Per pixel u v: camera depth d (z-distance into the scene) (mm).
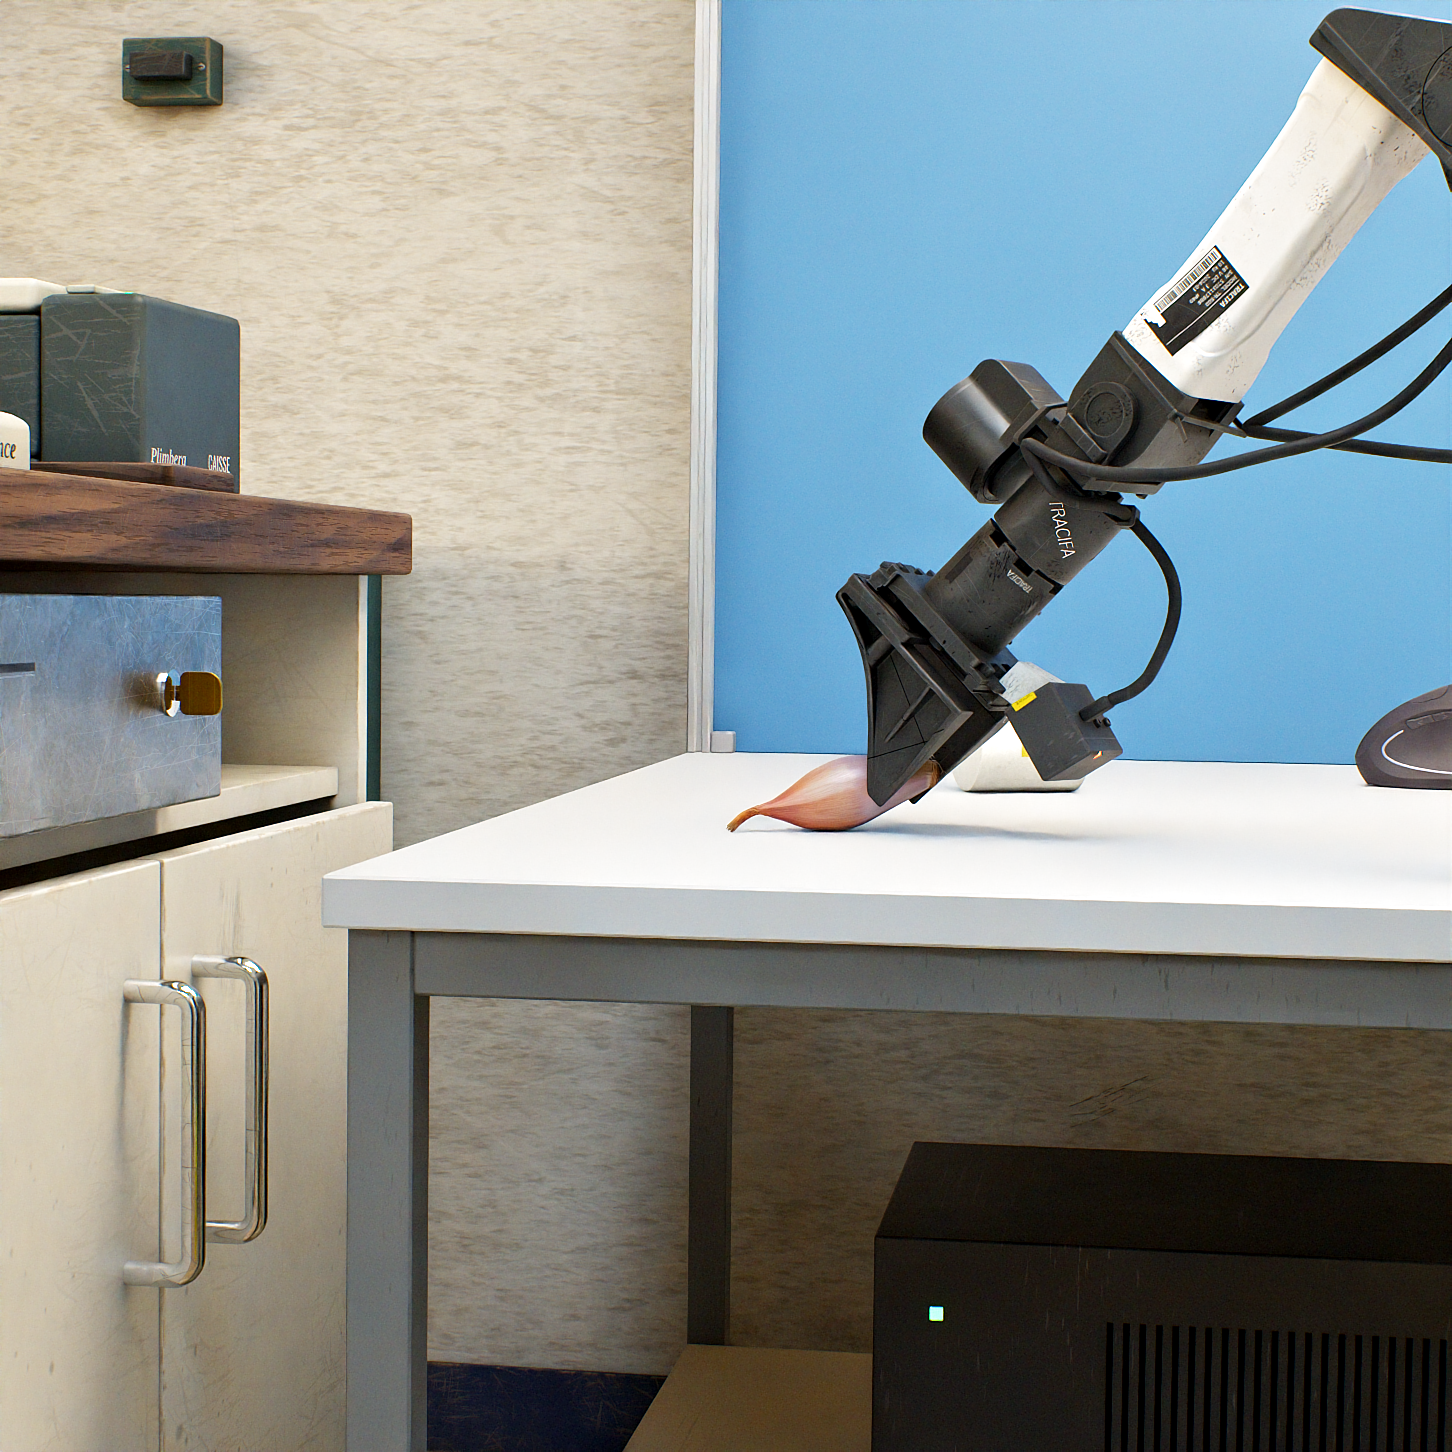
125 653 1284
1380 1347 1617
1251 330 1391
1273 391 2191
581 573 2570
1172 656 2213
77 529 1204
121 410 1555
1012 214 2216
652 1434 2009
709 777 1950
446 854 1350
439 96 2573
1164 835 1510
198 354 1625
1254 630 2202
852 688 2254
